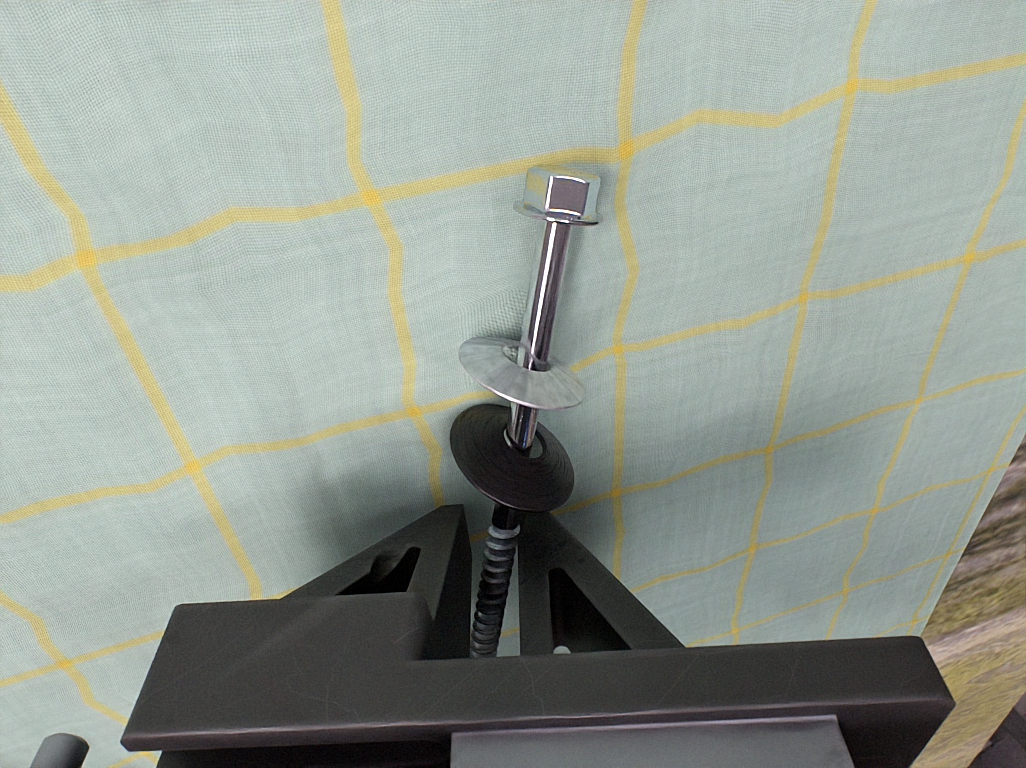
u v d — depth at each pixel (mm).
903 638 73
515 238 104
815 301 132
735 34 96
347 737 72
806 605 206
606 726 71
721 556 176
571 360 121
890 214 124
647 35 92
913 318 143
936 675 70
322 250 97
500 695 72
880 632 235
